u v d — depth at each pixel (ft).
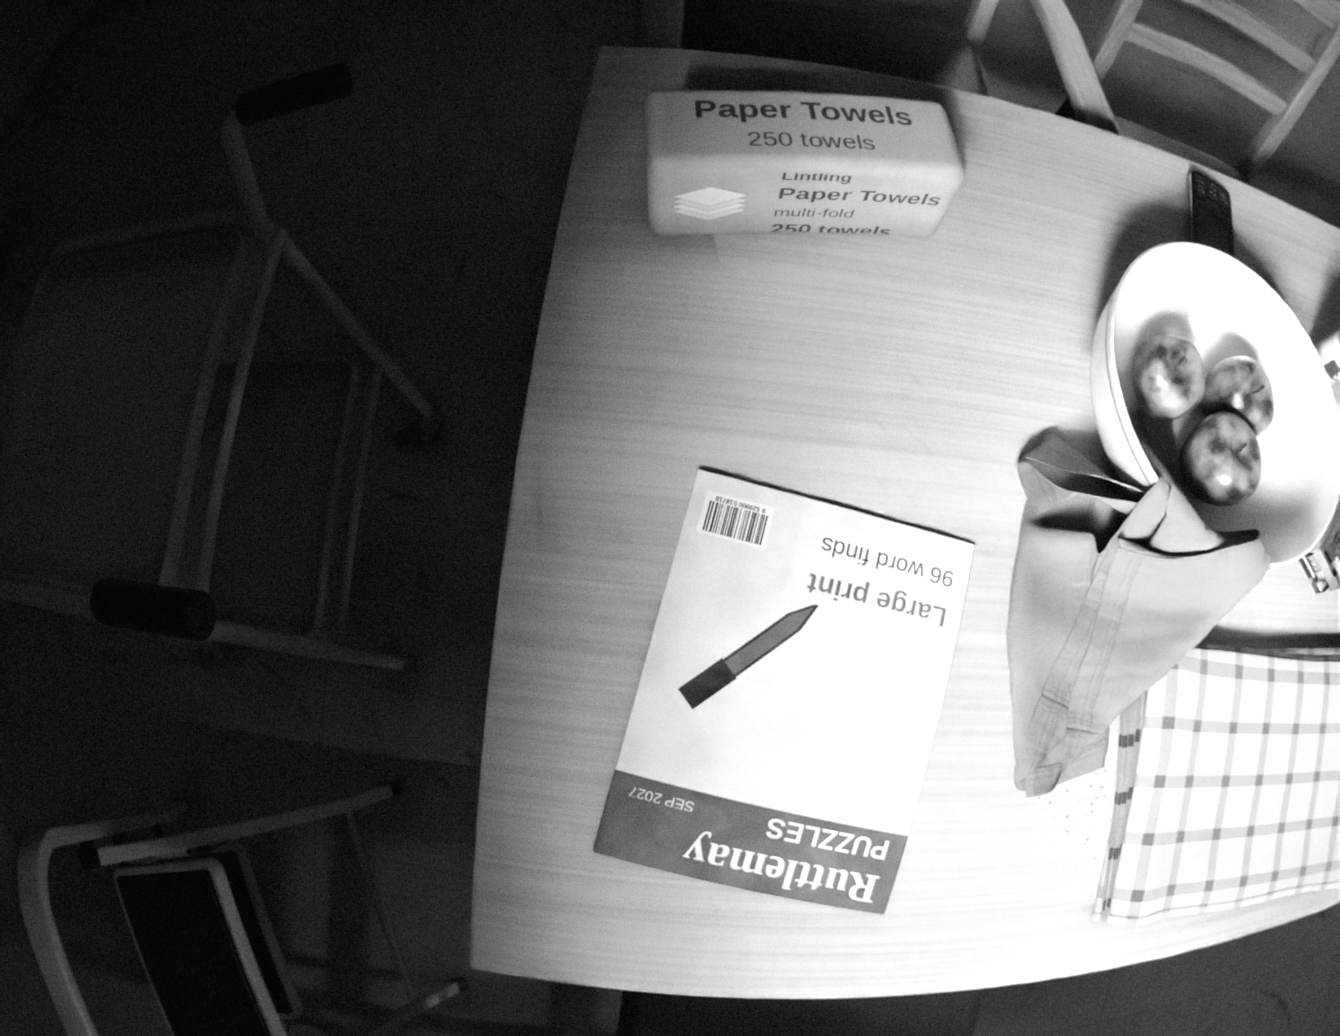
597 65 2.124
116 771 3.896
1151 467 1.539
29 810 3.764
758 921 1.589
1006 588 1.773
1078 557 1.721
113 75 5.351
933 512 1.813
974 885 1.607
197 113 5.121
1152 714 1.597
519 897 1.592
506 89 5.083
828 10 3.463
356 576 4.246
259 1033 2.254
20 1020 3.269
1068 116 3.540
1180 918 1.565
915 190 1.744
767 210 1.842
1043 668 1.687
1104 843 1.625
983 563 1.786
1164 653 1.599
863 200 1.795
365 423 3.372
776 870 1.603
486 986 3.719
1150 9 5.754
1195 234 1.993
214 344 2.117
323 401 3.359
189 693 4.047
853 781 1.652
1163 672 1.588
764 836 1.622
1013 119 2.123
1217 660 1.653
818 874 1.601
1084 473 1.672
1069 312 1.954
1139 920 1.444
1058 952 1.558
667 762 1.657
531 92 5.073
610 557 1.775
